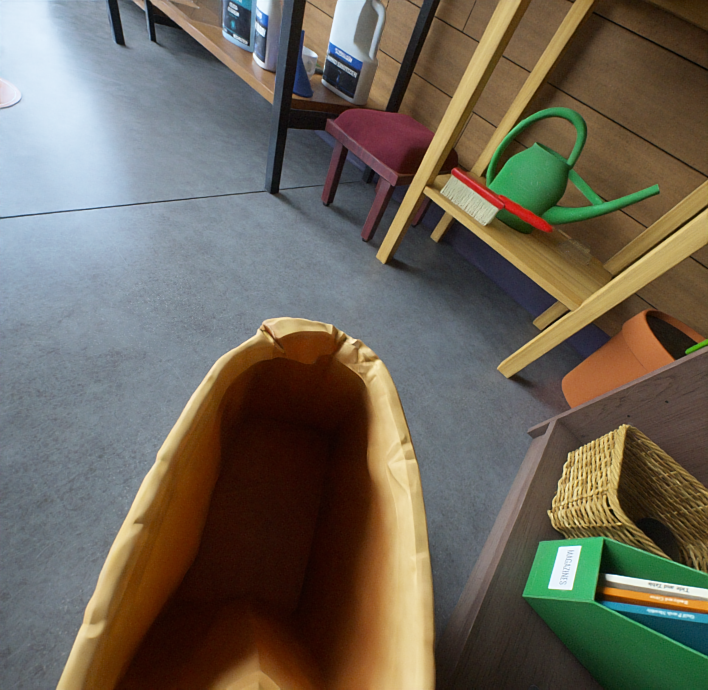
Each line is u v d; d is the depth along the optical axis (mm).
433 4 872
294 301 719
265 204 919
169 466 176
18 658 298
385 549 239
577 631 369
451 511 543
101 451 420
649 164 757
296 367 339
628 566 383
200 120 1093
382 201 870
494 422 710
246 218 846
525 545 460
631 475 545
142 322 555
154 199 762
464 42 905
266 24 812
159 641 262
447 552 499
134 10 1550
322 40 1205
